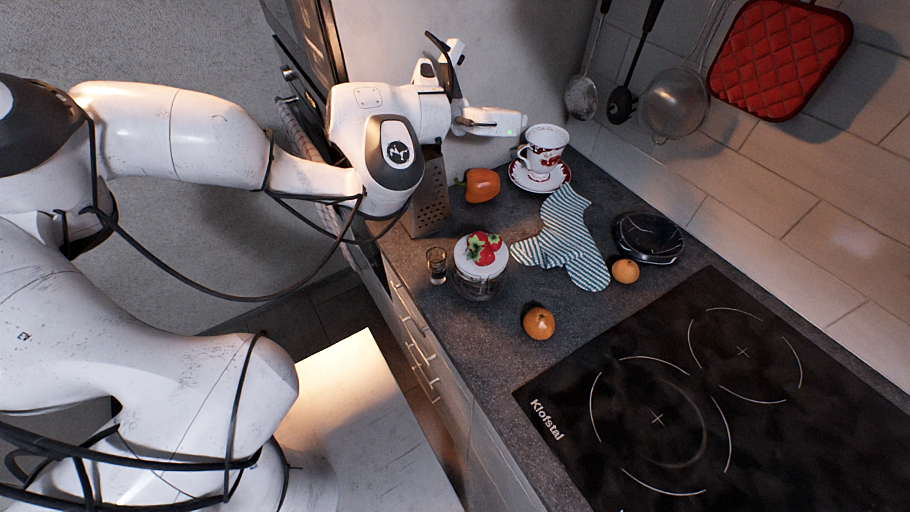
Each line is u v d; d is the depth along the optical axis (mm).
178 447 301
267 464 430
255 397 337
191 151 433
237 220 1404
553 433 590
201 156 439
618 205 908
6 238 331
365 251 1247
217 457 317
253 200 1383
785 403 614
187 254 1392
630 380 640
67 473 283
